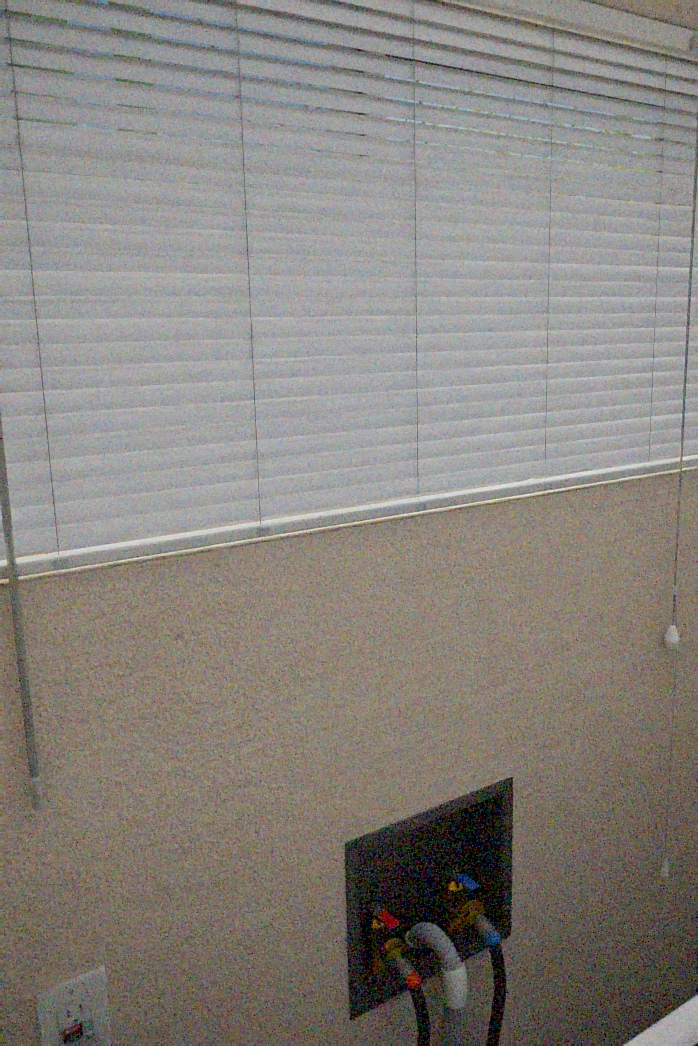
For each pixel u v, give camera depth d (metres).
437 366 1.035
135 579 0.864
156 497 0.870
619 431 1.233
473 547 1.108
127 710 0.881
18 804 0.834
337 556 0.994
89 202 0.794
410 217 0.981
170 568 0.883
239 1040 1.023
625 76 1.133
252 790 0.979
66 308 0.792
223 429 0.898
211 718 0.936
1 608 0.797
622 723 1.335
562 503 1.186
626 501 1.259
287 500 0.954
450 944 1.156
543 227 1.094
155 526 0.871
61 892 0.872
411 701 1.090
